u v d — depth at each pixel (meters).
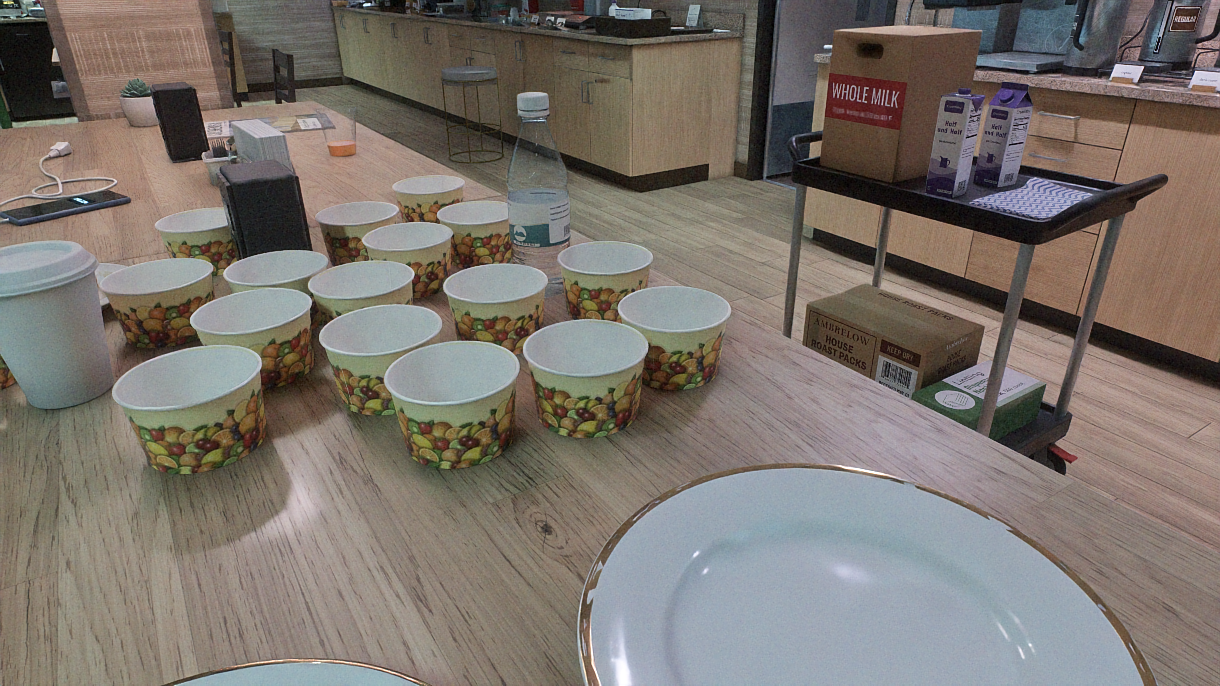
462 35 6.236
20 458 0.554
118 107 1.880
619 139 4.689
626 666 0.355
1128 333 2.754
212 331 0.609
